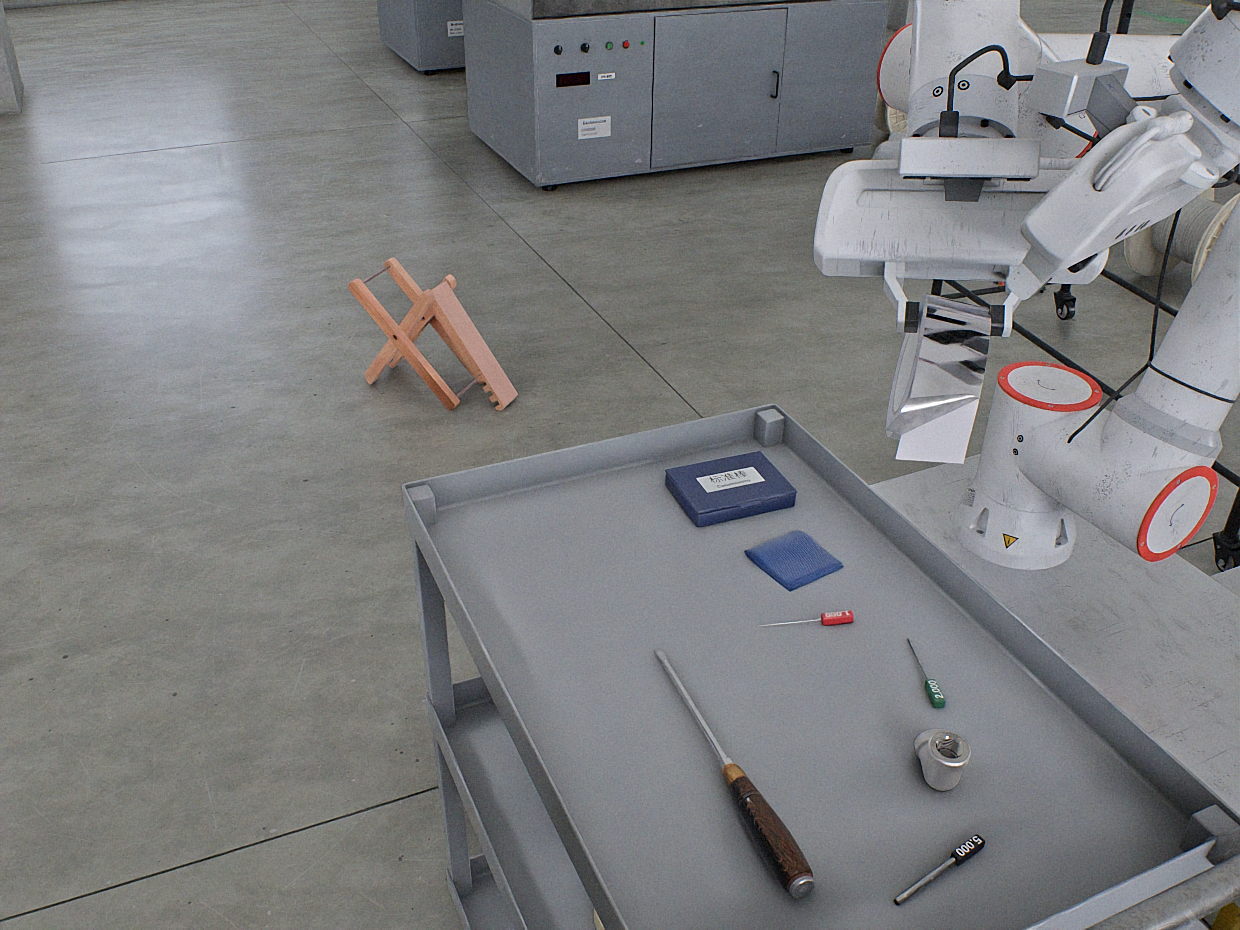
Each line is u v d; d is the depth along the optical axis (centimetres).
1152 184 55.8
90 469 265.7
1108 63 65.6
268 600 224.9
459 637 216.2
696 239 399.9
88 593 225.8
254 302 349.4
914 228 77.2
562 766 89.2
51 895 164.7
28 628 216.3
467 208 425.4
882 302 354.7
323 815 178.8
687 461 128.6
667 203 432.7
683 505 119.8
